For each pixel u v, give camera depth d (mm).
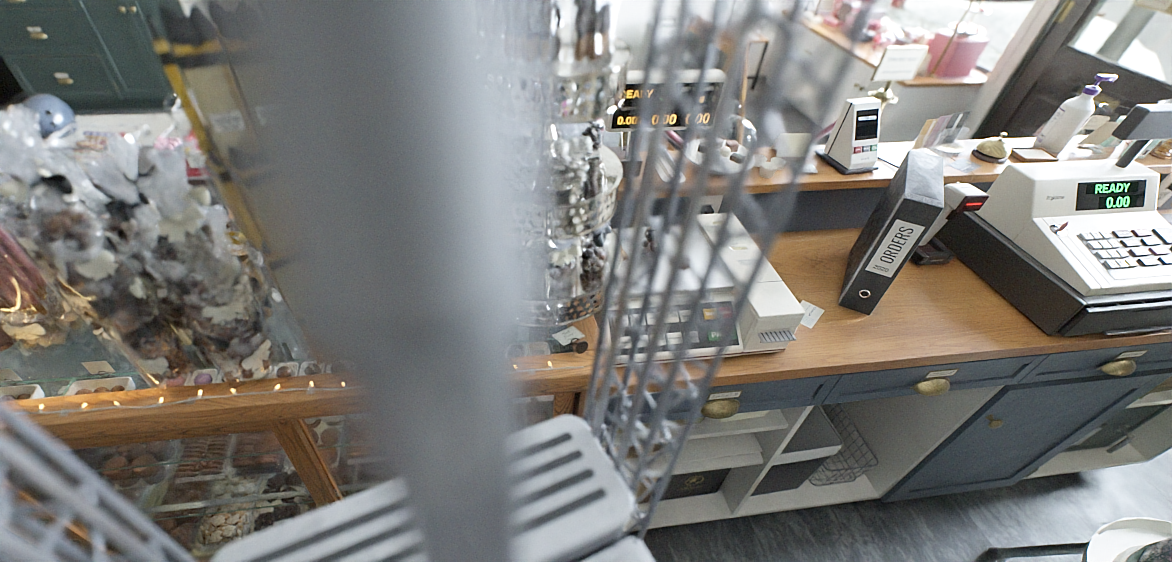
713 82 1021
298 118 58
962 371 1228
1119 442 1835
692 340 433
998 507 1885
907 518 1842
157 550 460
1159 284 1154
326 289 79
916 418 1592
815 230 1483
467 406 104
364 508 574
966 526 1829
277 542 544
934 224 1351
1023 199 1251
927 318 1233
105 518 390
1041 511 1880
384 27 53
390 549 543
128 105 3949
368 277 75
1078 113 1407
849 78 3765
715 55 3081
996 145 1414
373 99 57
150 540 456
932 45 3413
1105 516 1875
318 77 55
